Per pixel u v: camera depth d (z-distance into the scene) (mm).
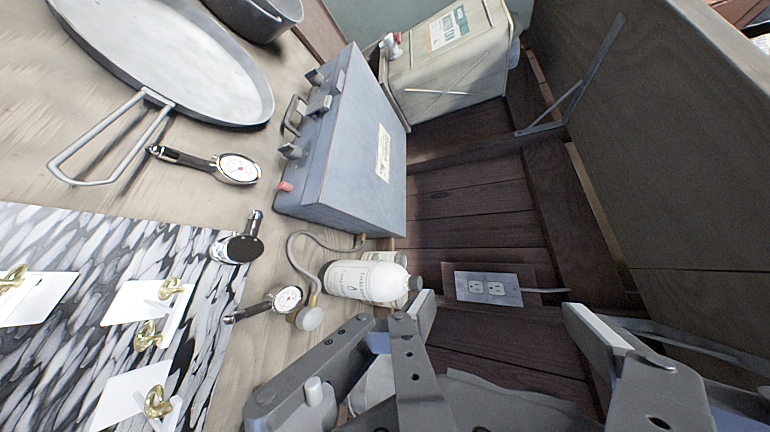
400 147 582
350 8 588
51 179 152
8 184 138
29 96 149
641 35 255
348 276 341
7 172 138
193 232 221
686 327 258
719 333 222
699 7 203
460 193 640
